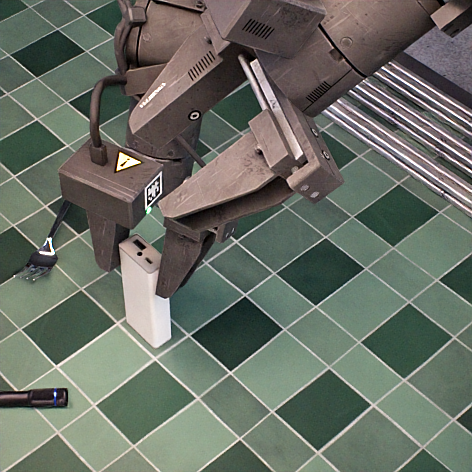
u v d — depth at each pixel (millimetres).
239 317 1029
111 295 1045
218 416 958
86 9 1334
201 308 1036
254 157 589
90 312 1031
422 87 1222
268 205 601
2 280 1055
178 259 907
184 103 645
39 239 1090
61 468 923
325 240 1094
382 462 931
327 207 1123
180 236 888
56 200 1125
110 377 983
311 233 1100
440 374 990
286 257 1079
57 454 932
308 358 1000
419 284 1058
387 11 564
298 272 1066
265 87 602
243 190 586
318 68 580
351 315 1032
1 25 1311
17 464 925
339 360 999
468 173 1152
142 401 967
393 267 1072
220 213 619
